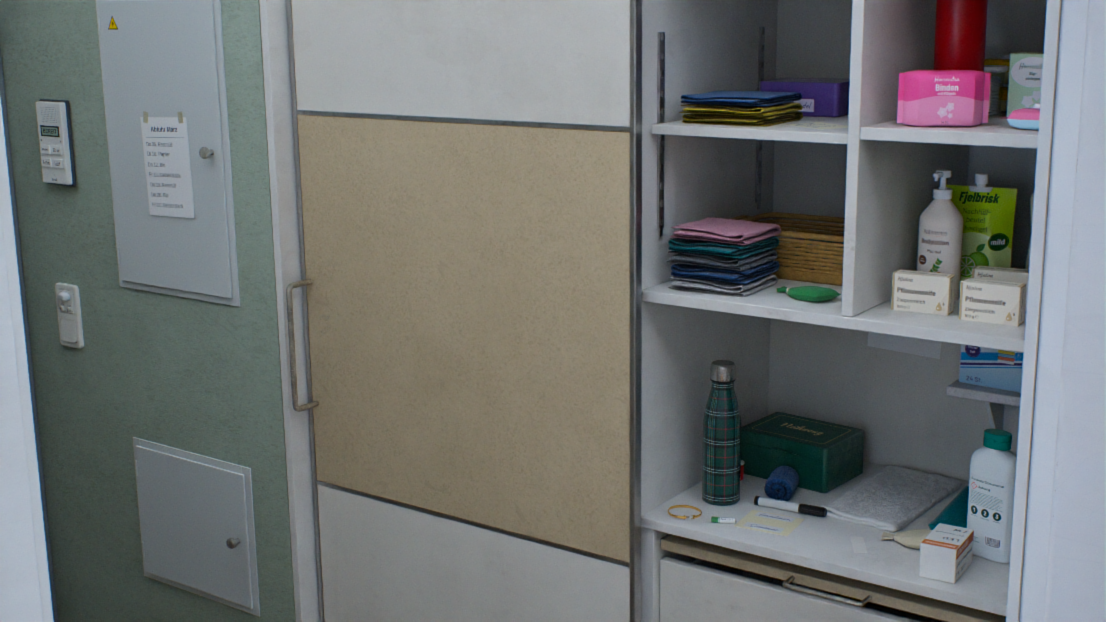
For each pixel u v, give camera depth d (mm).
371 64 2605
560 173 2397
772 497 2562
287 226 2781
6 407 1069
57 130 3088
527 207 2453
